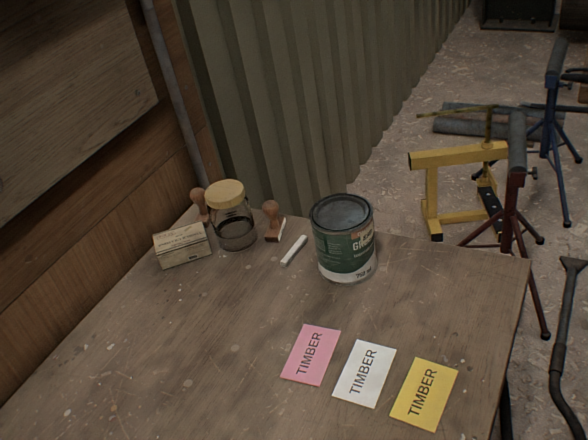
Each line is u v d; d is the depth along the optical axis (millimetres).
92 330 920
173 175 1100
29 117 771
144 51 972
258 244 1031
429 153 2125
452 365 772
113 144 945
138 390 814
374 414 731
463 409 719
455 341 803
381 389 758
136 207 1022
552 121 2214
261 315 893
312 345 829
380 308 869
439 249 954
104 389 823
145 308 943
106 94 889
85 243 928
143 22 958
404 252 960
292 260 984
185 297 950
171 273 1002
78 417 791
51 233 862
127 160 981
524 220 1929
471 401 726
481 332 809
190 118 1117
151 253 1055
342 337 836
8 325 819
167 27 1013
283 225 1046
